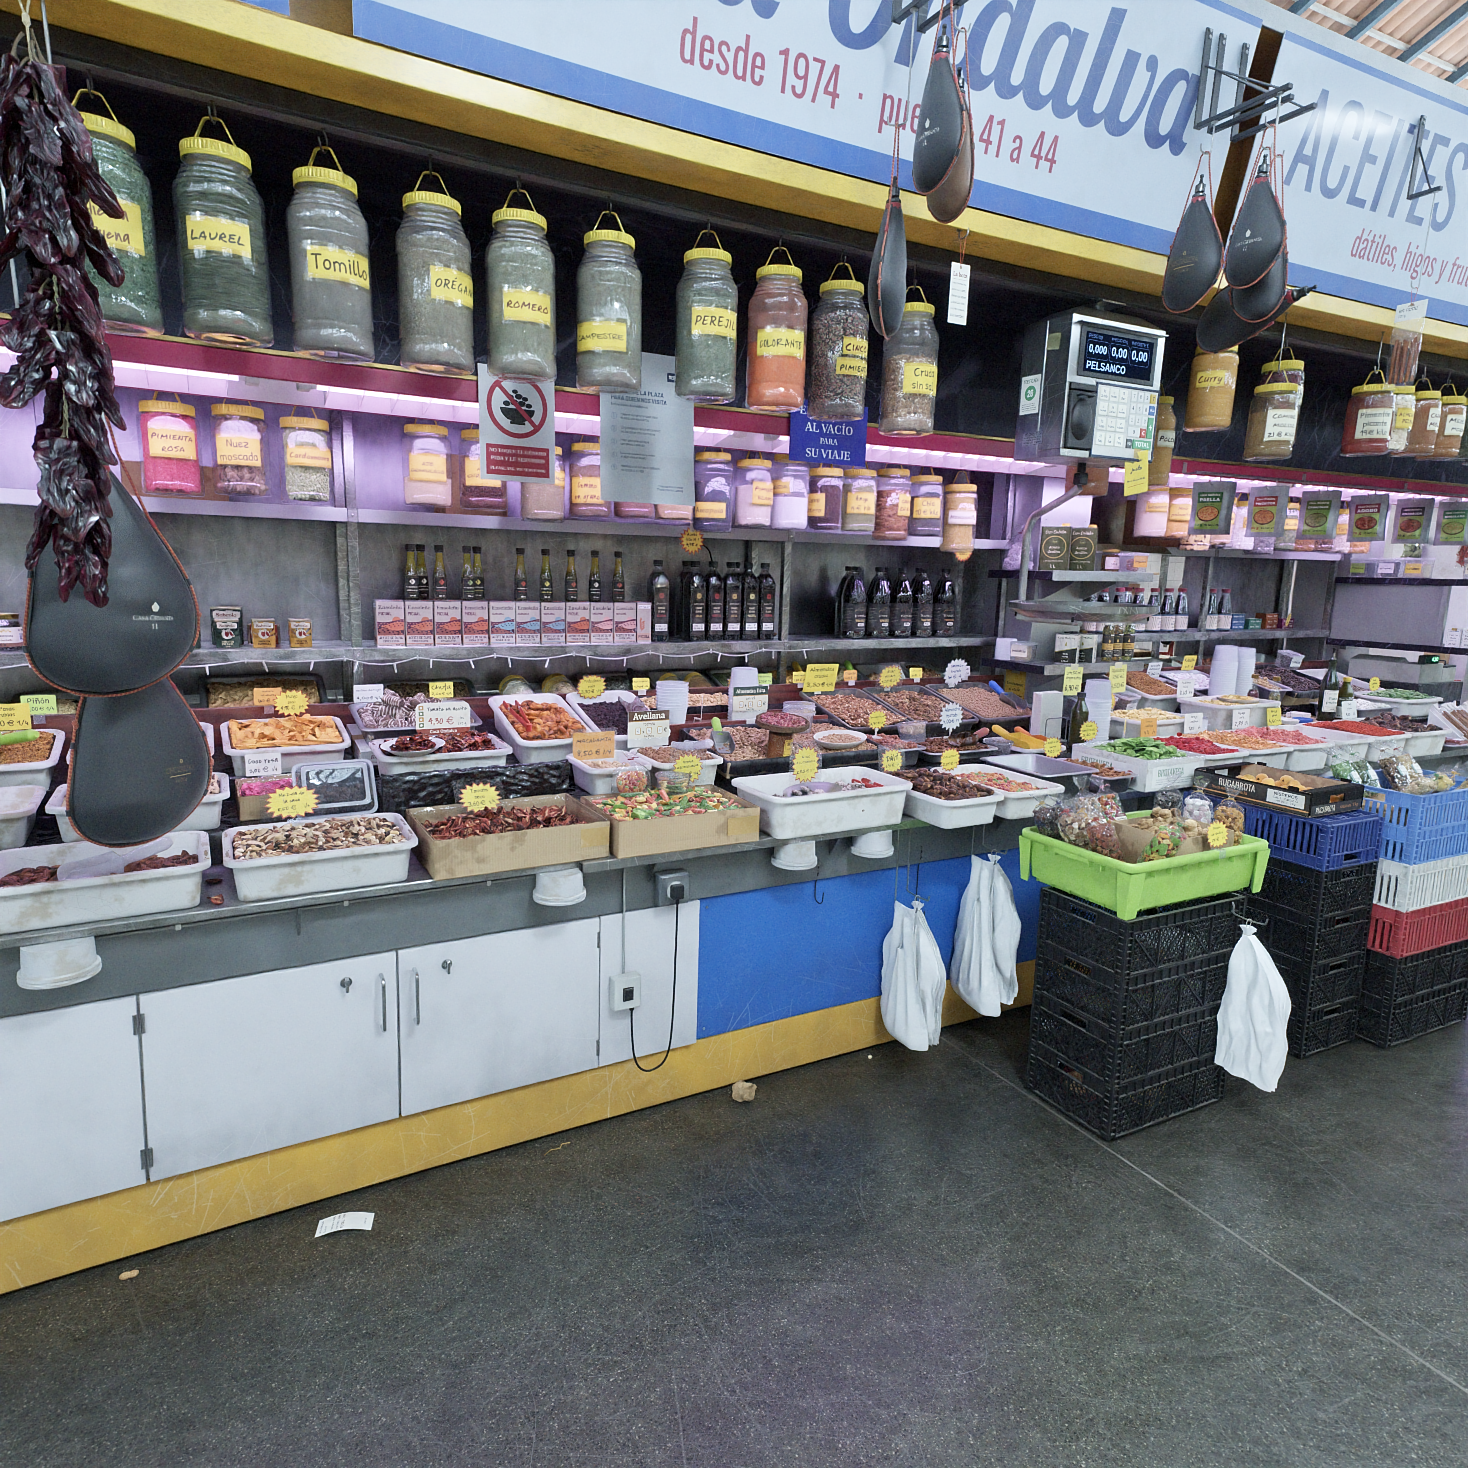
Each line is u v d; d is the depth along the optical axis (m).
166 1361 1.906
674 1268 2.157
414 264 1.944
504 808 2.529
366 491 3.251
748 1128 2.683
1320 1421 1.852
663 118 1.997
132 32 1.661
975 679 4.278
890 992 2.971
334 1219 2.280
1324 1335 2.053
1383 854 3.229
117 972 2.039
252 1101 2.208
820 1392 1.857
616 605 3.449
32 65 1.395
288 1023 2.217
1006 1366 1.933
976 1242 2.270
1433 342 3.556
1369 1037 3.309
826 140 2.173
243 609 3.142
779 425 3.028
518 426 2.625
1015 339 3.429
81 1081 2.039
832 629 4.260
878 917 3.055
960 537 3.806
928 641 4.132
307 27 1.688
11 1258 2.051
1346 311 3.182
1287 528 4.774
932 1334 2.002
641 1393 1.844
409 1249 2.200
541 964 2.496
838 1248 2.234
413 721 2.845
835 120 2.168
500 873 2.348
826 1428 1.784
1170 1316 2.078
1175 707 4.413
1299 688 4.858
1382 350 3.560
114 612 1.652
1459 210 3.271
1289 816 3.149
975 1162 2.567
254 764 2.620
